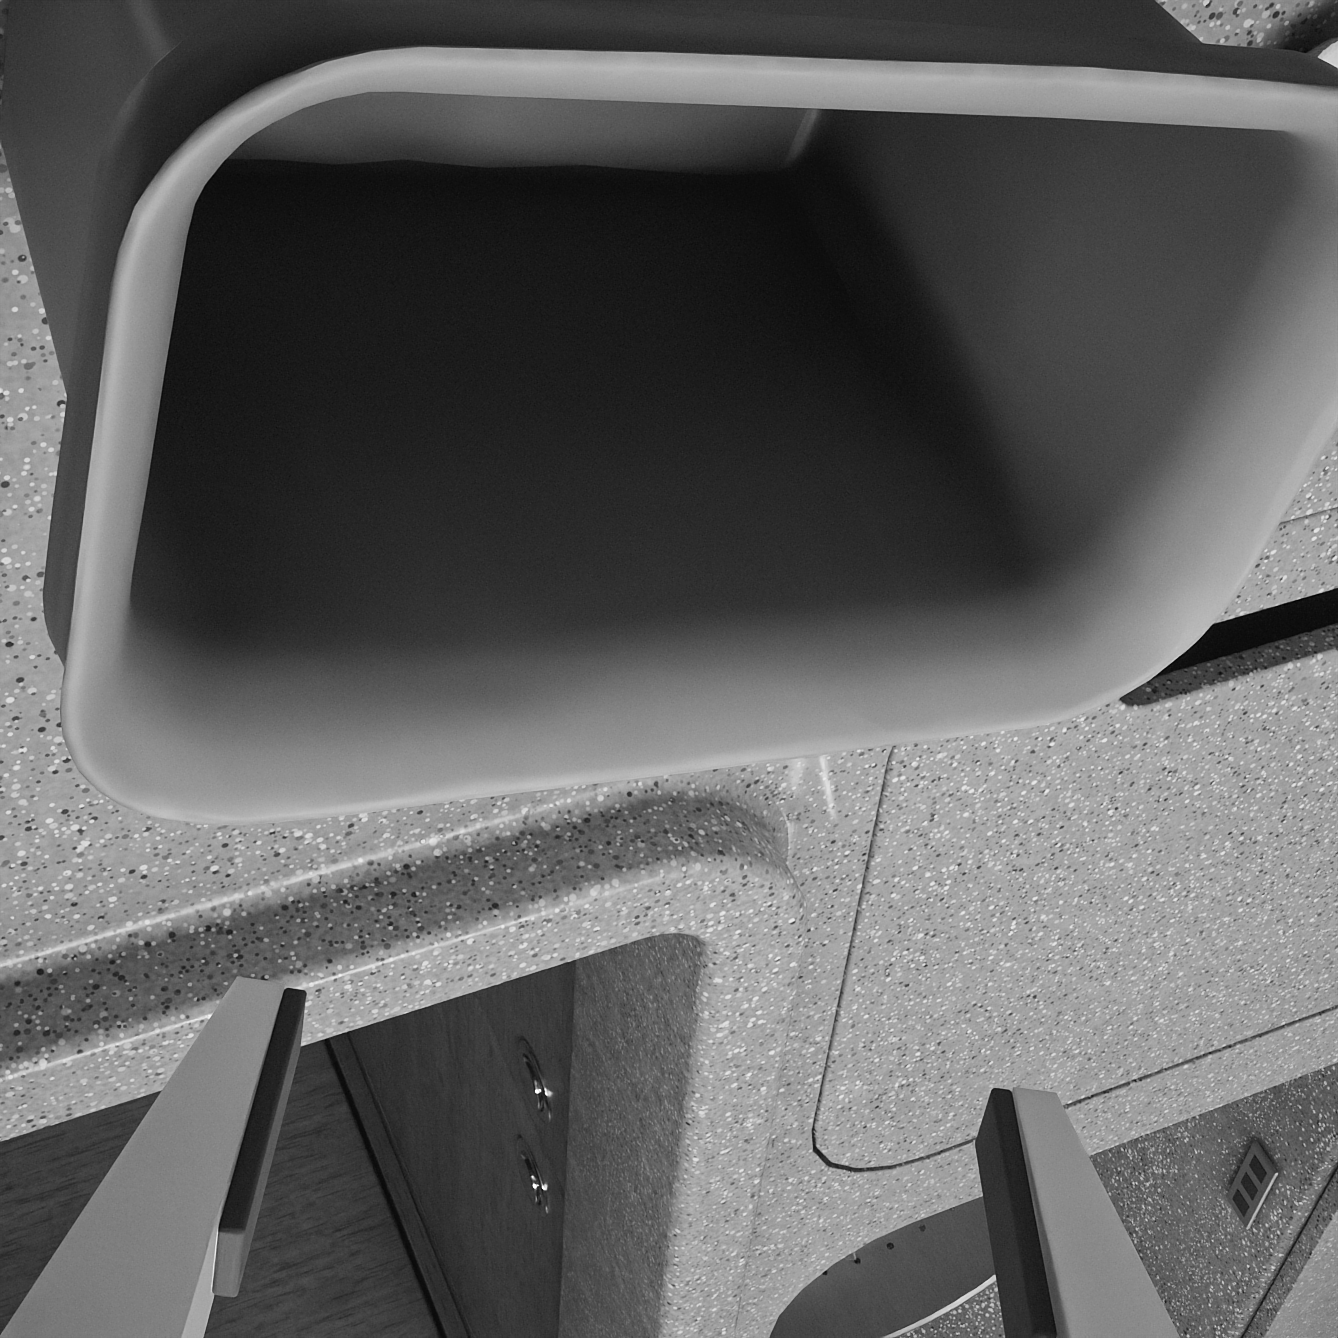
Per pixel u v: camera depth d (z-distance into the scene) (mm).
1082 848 769
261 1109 187
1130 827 773
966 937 781
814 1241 916
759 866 636
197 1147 179
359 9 269
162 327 280
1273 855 837
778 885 644
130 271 264
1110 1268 190
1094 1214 196
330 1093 1483
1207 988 900
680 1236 791
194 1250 168
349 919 592
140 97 269
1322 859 857
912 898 745
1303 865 854
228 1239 175
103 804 542
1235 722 751
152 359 281
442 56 261
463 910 598
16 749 516
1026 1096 210
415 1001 607
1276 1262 1238
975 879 753
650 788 630
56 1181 1424
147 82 269
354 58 257
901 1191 916
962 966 796
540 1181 1049
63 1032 562
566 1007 909
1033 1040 866
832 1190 887
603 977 779
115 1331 159
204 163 259
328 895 596
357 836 593
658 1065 744
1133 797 758
